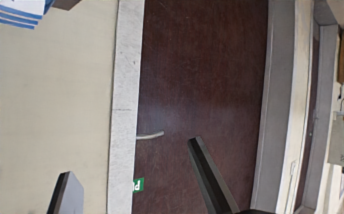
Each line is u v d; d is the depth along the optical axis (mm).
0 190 322
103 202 453
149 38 684
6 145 322
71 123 394
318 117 2221
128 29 448
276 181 1214
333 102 2237
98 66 419
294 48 1144
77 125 402
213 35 905
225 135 1041
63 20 365
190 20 803
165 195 801
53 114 371
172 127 792
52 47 358
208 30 879
